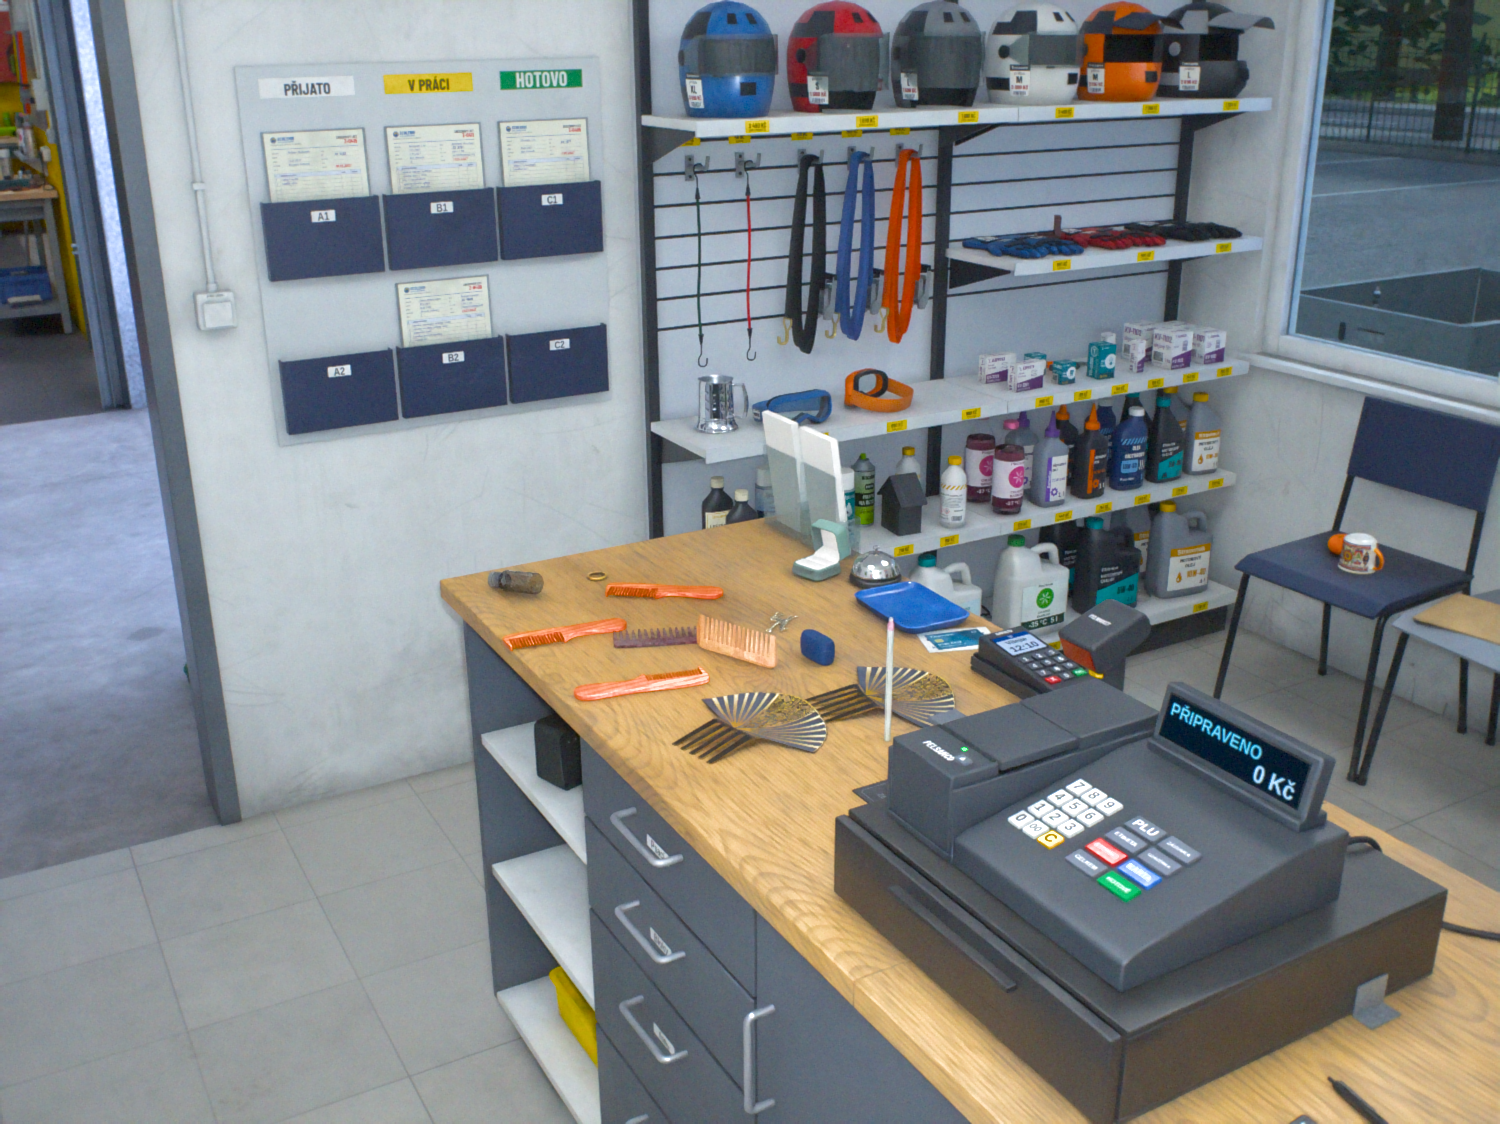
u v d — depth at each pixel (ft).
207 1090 8.454
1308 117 13.189
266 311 10.278
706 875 5.509
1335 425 13.323
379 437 10.999
